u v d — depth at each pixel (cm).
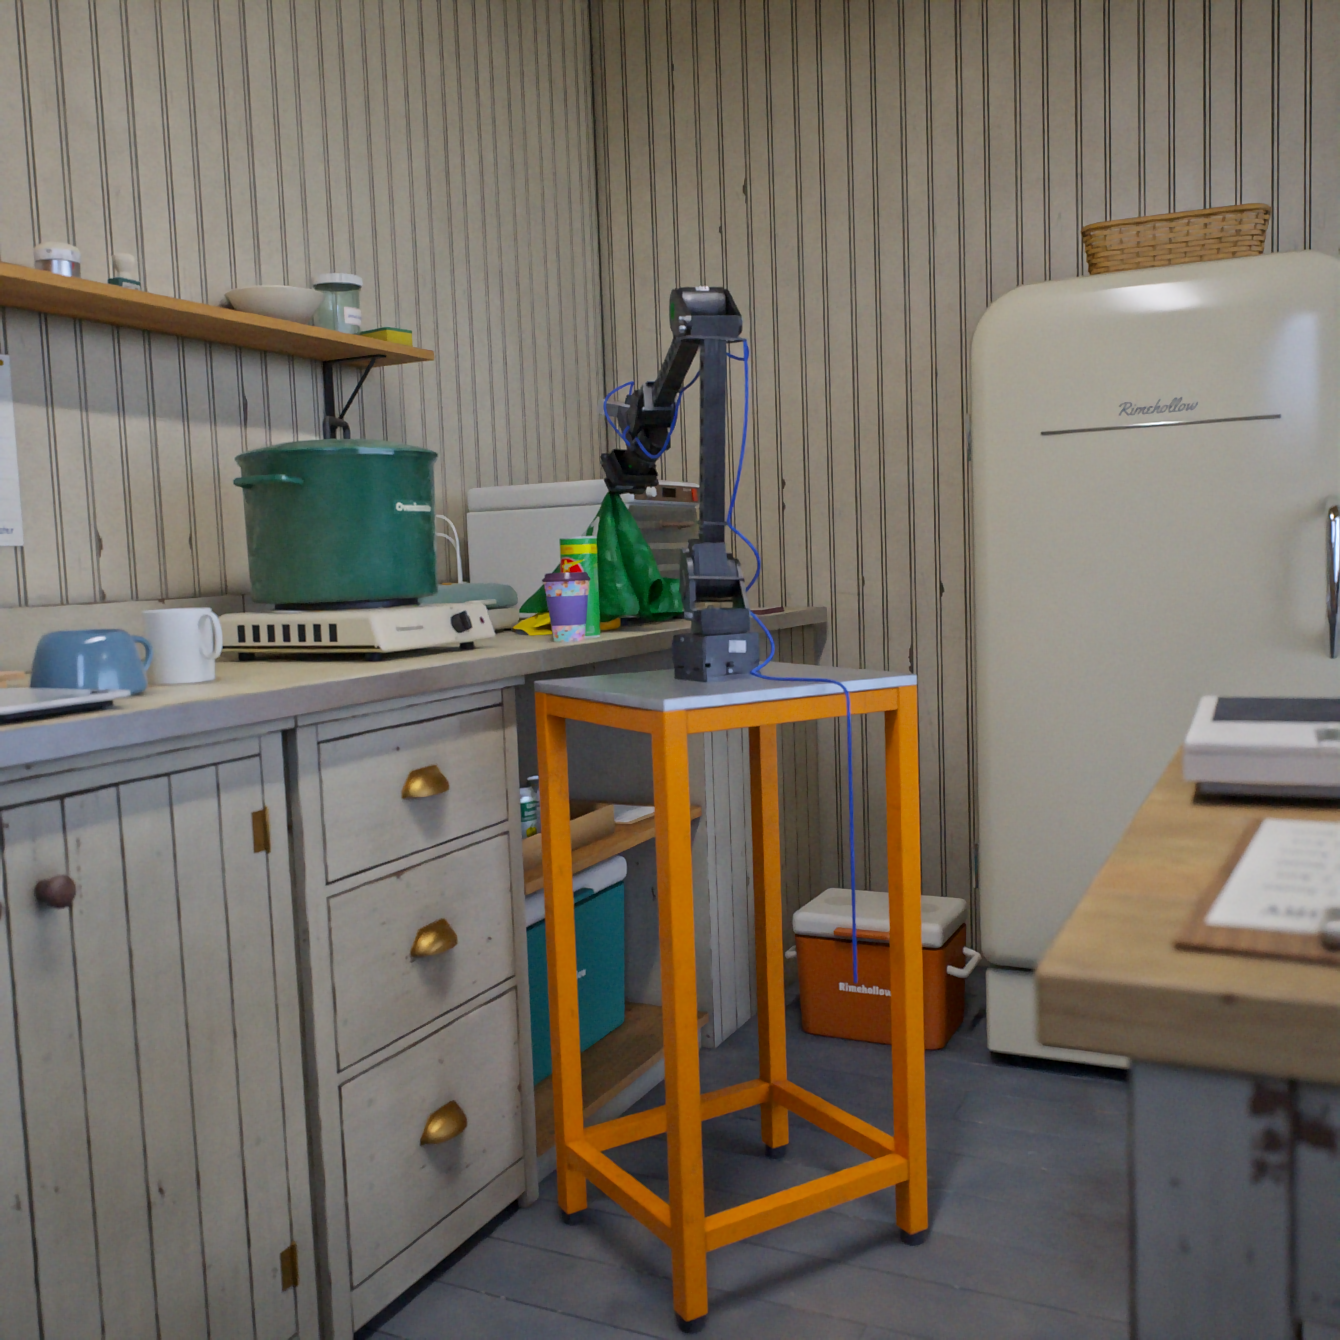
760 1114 244.6
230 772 153.7
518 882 209.4
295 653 220.0
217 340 228.8
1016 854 251.5
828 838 341.0
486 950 201.3
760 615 293.9
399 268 277.3
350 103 263.0
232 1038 154.3
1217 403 228.3
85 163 206.7
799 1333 175.6
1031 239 304.9
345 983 172.1
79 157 205.7
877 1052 272.7
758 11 328.6
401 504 201.4
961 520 318.2
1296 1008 56.6
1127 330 233.8
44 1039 131.4
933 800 327.7
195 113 227.0
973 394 248.9
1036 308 240.8
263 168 241.5
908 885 191.6
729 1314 180.6
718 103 335.5
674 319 194.0
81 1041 135.5
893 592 327.3
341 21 260.6
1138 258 253.1
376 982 177.8
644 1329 177.8
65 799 133.5
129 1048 140.9
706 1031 278.0
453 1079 193.7
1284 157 280.6
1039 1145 227.8
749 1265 192.8
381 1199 178.9
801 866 323.7
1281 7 278.2
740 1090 222.2
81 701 132.9
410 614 199.1
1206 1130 60.6
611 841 242.4
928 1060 267.4
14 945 128.4
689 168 340.6
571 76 340.5
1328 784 93.5
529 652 205.2
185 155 224.9
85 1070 135.9
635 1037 264.2
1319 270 220.7
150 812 143.3
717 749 278.1
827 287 327.8
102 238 209.7
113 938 139.0
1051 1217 203.3
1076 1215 203.7
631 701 175.5
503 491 277.1
